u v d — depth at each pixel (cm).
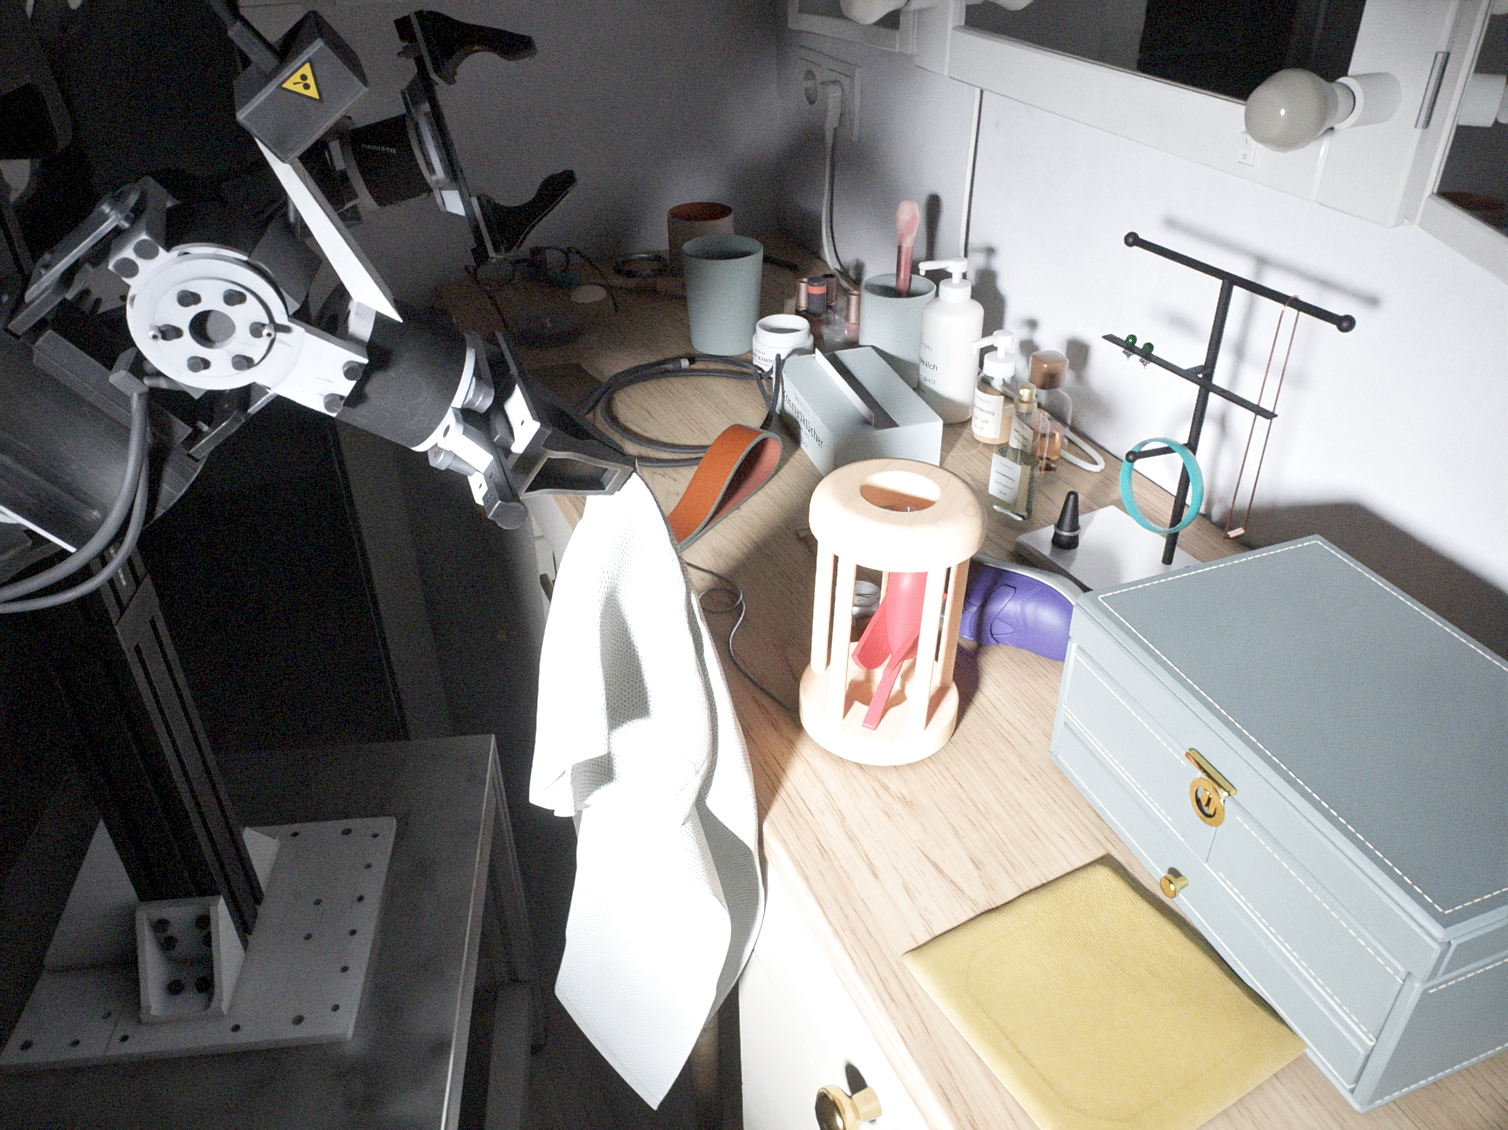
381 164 81.6
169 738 82.0
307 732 185.6
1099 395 103.6
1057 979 57.5
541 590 123.9
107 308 80.9
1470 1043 51.8
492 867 120.4
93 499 46.2
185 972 89.7
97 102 204.6
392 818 104.0
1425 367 73.4
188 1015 86.8
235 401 47.4
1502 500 70.7
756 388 115.4
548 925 153.3
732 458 94.2
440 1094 82.9
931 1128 53.2
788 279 141.0
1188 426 94.2
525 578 132.2
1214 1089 52.3
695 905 70.1
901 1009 56.5
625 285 137.8
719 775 64.0
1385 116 67.3
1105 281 99.3
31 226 81.8
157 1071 84.7
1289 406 84.1
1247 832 54.6
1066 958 58.5
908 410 99.6
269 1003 88.2
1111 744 64.0
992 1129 51.4
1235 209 84.4
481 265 85.6
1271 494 87.7
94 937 89.2
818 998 66.3
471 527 162.6
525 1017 126.1
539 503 112.2
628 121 143.0
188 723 85.2
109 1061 85.1
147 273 41.4
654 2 137.2
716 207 140.8
